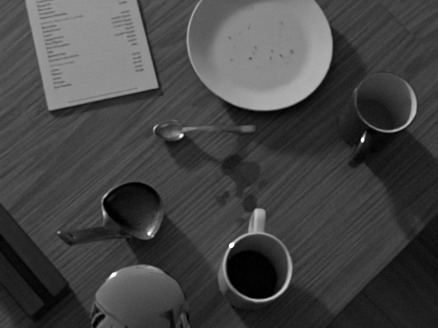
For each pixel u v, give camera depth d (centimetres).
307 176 107.3
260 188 106.3
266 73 110.2
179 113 108.3
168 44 111.0
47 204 103.4
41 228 102.5
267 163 107.4
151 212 102.7
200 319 100.9
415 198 107.7
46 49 109.0
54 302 98.9
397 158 109.1
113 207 102.3
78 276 101.1
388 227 106.2
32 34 109.8
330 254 104.6
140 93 108.7
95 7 111.4
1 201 103.0
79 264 101.6
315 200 106.5
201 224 104.3
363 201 107.0
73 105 107.1
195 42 109.9
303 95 108.7
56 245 102.0
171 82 109.5
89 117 107.1
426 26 148.3
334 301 102.9
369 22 114.5
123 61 109.4
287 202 106.1
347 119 104.4
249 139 108.1
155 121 107.7
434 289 181.1
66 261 101.6
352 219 106.1
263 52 111.1
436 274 182.1
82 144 106.0
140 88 108.5
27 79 107.9
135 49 110.1
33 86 107.7
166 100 108.7
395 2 149.2
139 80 108.9
